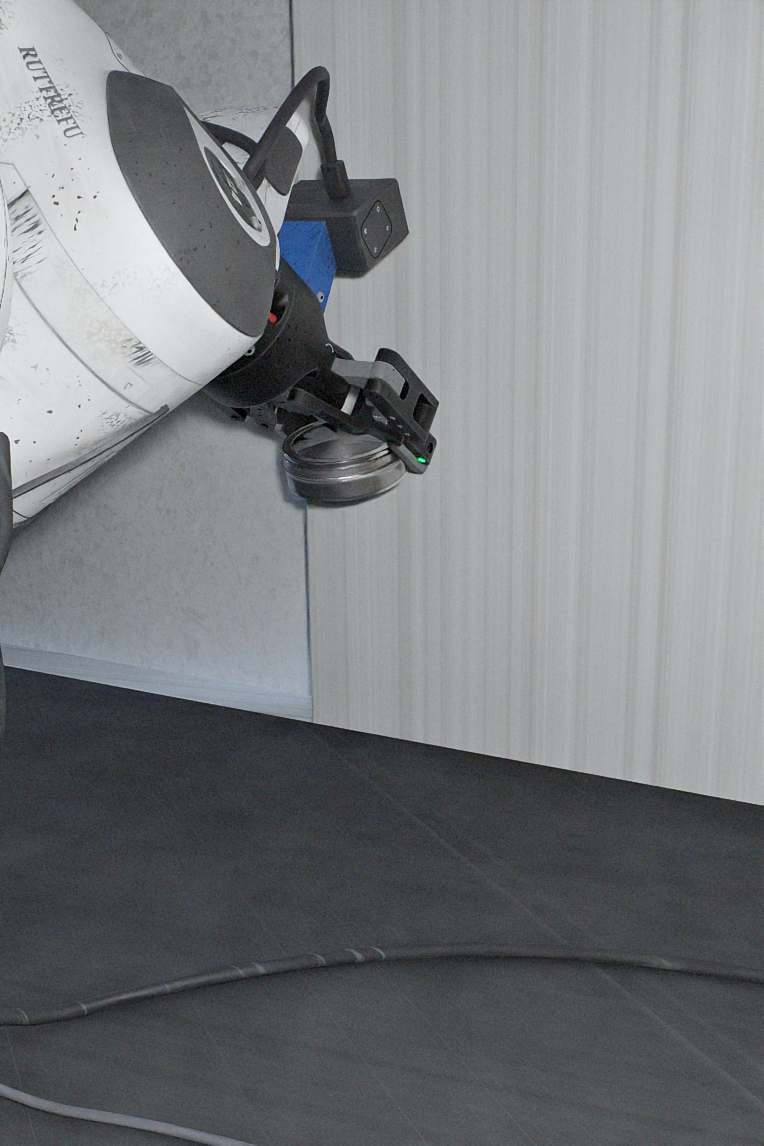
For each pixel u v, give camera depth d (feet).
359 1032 1.391
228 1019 1.421
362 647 2.367
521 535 2.138
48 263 1.152
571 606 2.118
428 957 1.544
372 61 2.086
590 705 2.141
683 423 1.946
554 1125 1.224
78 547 3.003
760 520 1.917
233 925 1.643
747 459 1.907
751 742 2.004
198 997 1.468
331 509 2.333
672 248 1.895
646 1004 1.438
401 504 2.251
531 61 1.944
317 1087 1.291
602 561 2.070
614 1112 1.242
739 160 1.815
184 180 1.166
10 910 1.694
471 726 2.278
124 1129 1.227
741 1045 1.352
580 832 1.924
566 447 2.058
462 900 1.705
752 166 1.808
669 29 1.825
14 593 3.160
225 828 1.960
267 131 1.511
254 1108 1.258
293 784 2.143
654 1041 1.363
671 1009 1.426
